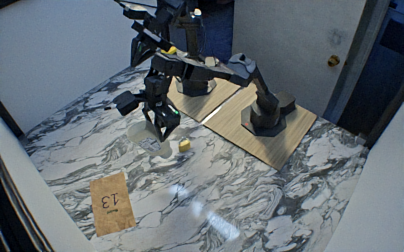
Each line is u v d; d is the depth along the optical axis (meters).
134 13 0.546
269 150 1.011
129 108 0.535
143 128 0.611
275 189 0.901
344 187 0.893
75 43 1.103
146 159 0.999
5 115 0.943
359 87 2.659
